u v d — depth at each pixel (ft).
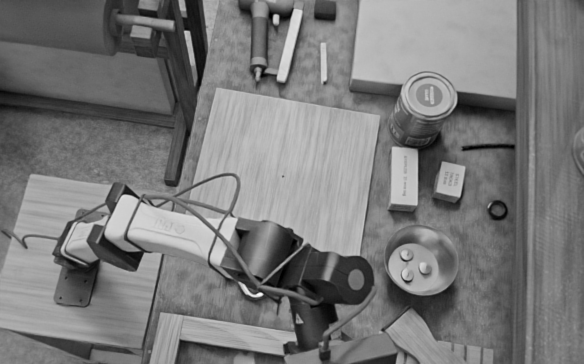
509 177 4.060
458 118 4.200
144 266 3.911
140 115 6.772
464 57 4.168
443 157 4.104
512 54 4.180
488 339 3.711
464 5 4.309
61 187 4.083
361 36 4.217
